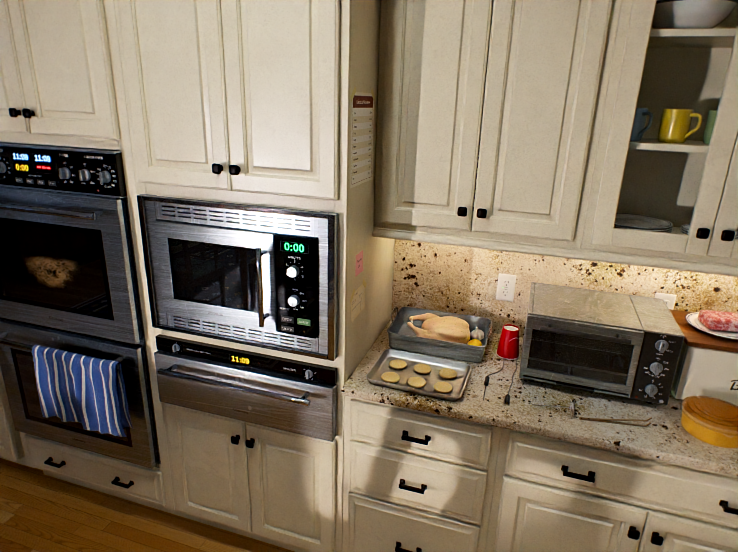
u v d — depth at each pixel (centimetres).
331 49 138.7
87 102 168.6
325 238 156.5
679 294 186.9
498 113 156.5
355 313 175.2
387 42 160.6
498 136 158.8
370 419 171.6
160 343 190.6
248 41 145.3
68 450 228.4
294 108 147.1
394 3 156.3
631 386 161.4
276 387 177.5
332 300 161.0
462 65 156.5
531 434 157.2
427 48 157.4
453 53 155.5
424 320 205.3
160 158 166.3
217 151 158.9
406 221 176.0
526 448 156.8
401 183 173.6
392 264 217.5
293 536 199.8
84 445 218.3
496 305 209.7
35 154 180.7
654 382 159.9
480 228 168.9
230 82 150.6
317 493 190.4
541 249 166.0
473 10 150.2
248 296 171.7
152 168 168.3
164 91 158.5
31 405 224.9
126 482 221.6
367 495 184.7
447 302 216.0
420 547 181.6
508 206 164.1
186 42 151.3
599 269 193.0
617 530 156.8
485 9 149.1
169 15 150.4
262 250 163.0
